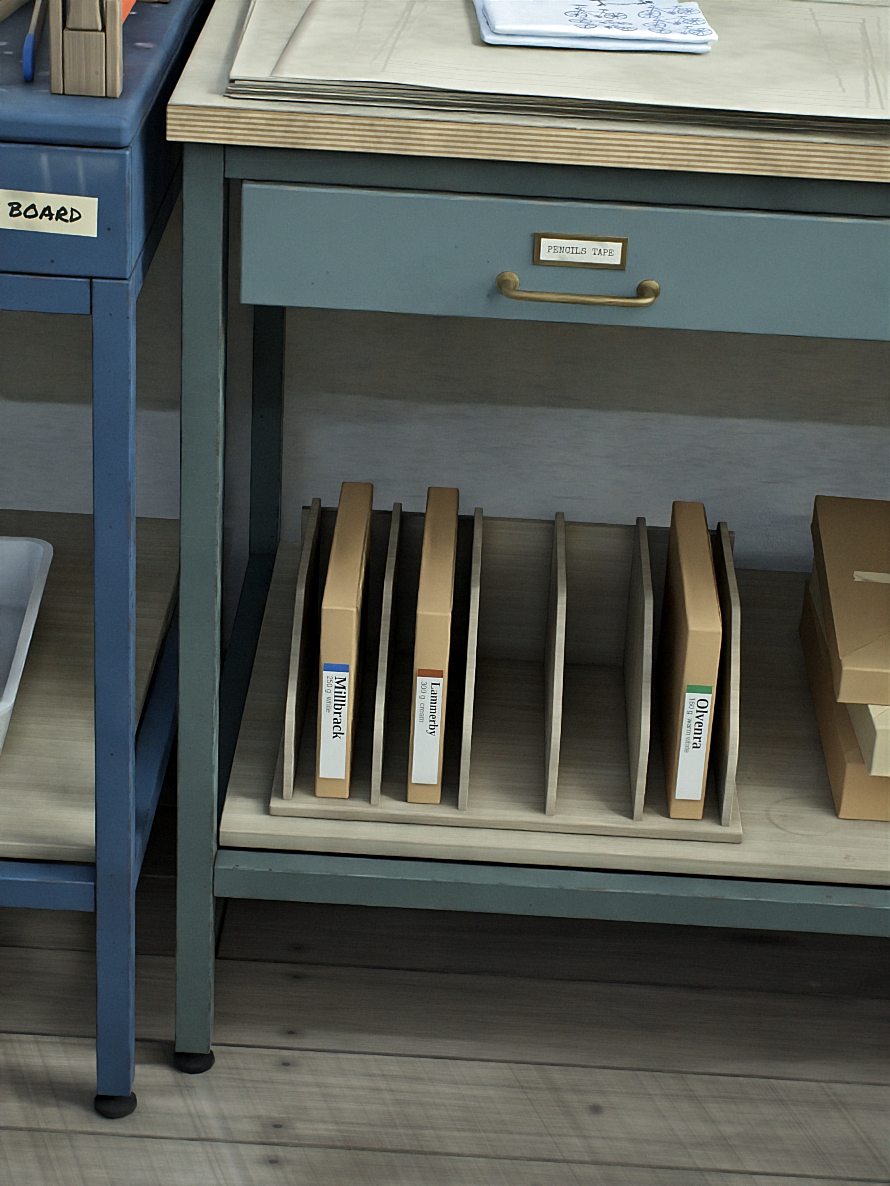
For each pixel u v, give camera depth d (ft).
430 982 8.363
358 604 7.585
